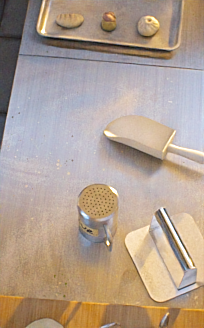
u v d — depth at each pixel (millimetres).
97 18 1846
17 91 1753
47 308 1493
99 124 1715
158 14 1854
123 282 1547
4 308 1492
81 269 1559
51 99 1744
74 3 1867
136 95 1751
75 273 1555
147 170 1663
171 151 1652
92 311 1492
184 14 1860
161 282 1543
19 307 1494
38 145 1689
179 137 1702
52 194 1636
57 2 1868
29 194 1635
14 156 1676
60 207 1622
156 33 1827
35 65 1786
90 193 1525
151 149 1632
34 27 1837
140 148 1647
